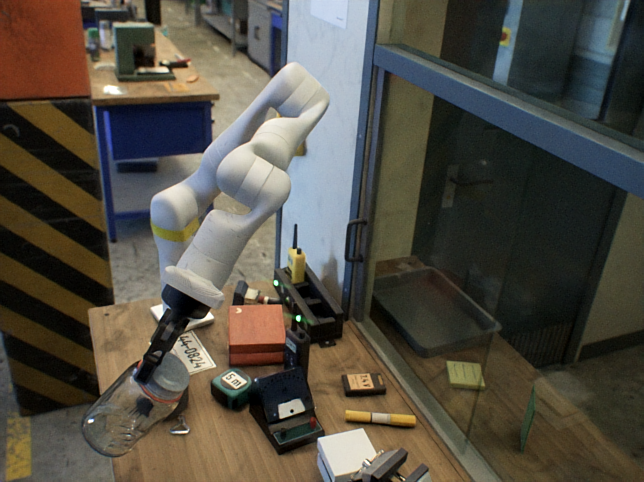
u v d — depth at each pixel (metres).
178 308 0.874
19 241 2.083
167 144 3.567
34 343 2.277
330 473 1.062
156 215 1.348
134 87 3.470
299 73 1.089
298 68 1.092
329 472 1.067
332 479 1.054
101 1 6.318
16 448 2.271
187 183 1.373
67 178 2.051
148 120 3.460
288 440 1.163
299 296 1.535
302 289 1.585
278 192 0.853
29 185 2.013
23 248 2.099
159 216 1.343
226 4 8.293
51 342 2.303
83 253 2.194
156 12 8.514
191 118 3.554
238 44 8.308
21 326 2.226
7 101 1.884
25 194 2.020
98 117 3.304
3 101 1.880
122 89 3.406
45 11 1.806
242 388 1.253
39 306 2.218
